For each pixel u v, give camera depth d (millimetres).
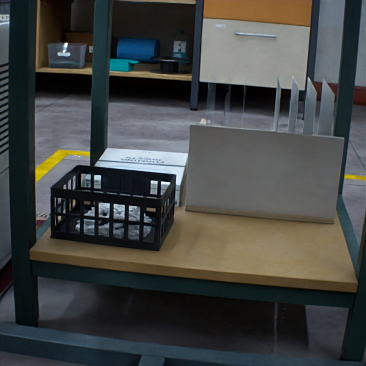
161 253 1057
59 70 3143
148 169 1359
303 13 2898
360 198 1929
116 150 1495
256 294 1016
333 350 1085
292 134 1189
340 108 1423
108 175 1197
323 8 3505
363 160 2384
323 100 1365
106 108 1505
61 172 2016
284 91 3661
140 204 1045
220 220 1220
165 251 1066
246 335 1128
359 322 1007
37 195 1792
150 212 1205
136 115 2928
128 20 3664
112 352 800
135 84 3757
